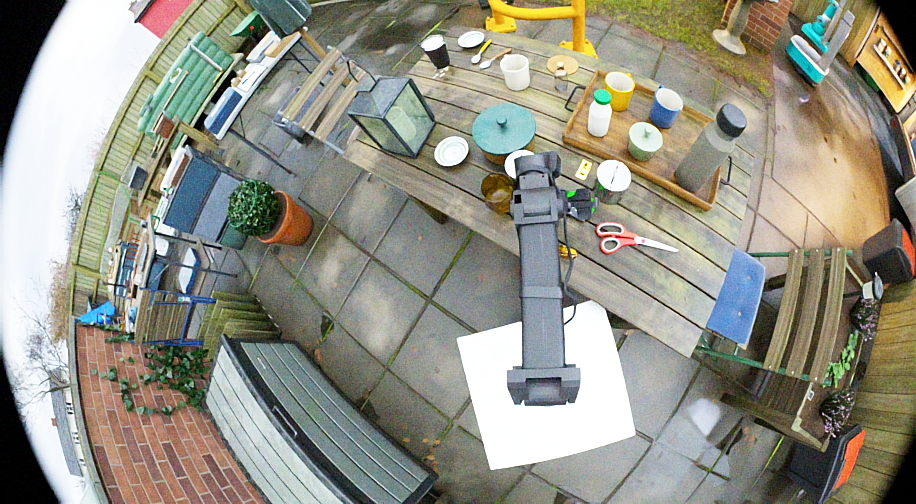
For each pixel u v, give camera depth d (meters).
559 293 0.341
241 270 2.009
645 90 0.686
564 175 0.720
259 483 0.892
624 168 0.599
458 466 1.282
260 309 1.821
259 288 1.897
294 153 2.124
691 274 0.582
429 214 1.491
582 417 0.658
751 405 0.759
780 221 1.080
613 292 0.626
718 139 0.418
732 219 0.572
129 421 0.584
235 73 3.269
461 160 0.775
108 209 2.453
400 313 1.548
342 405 1.382
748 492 0.772
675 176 0.632
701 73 1.388
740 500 0.776
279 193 1.634
